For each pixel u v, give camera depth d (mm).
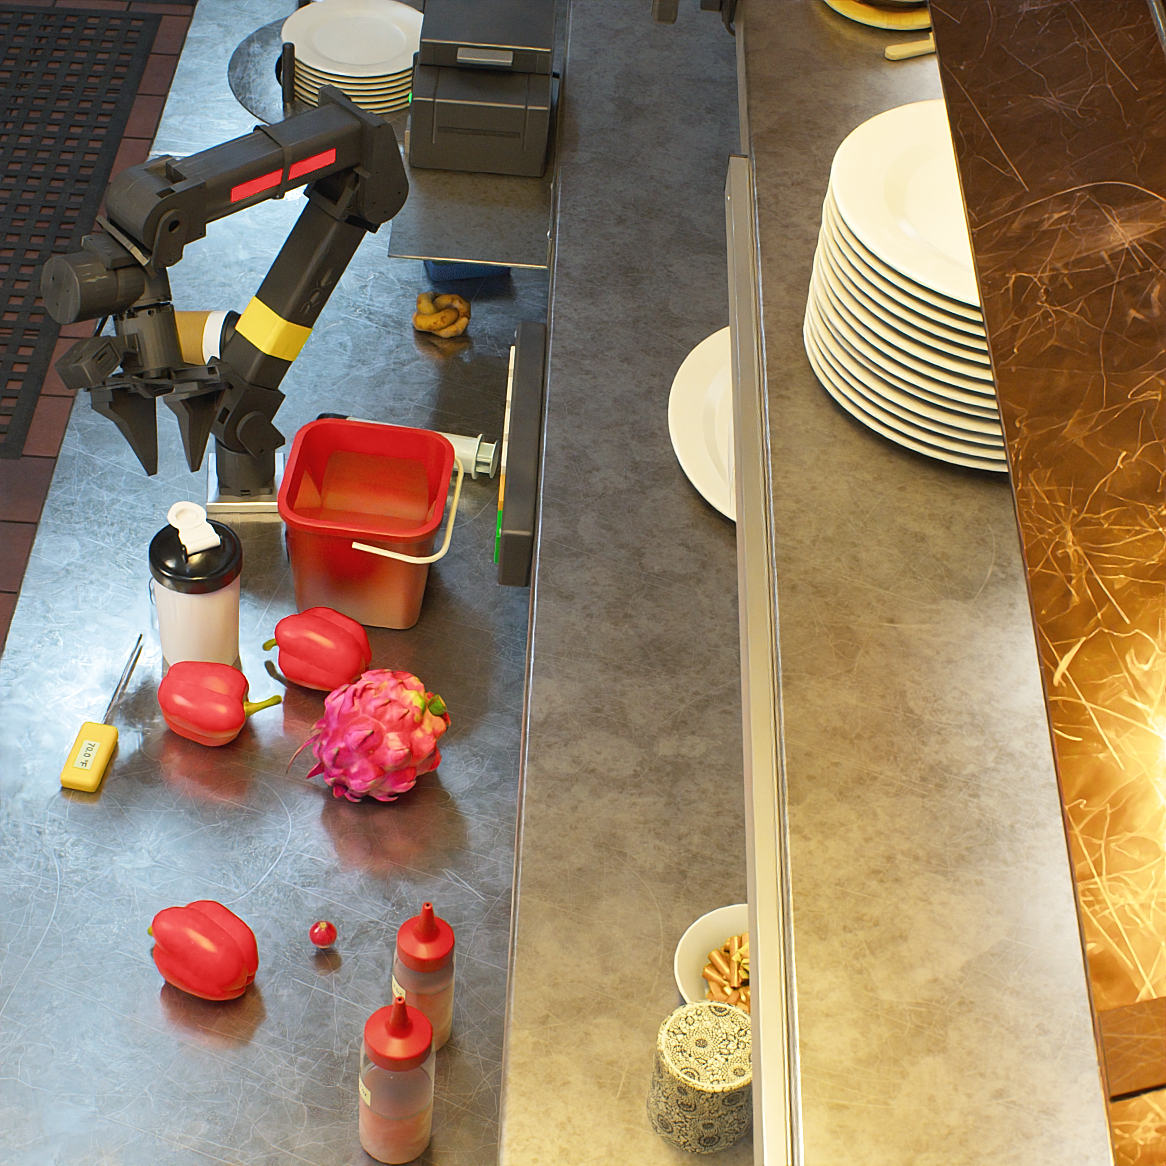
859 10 2091
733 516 2064
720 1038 1590
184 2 4843
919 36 2092
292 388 2529
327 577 2225
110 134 4458
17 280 4106
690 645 1977
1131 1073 961
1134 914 1020
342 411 2508
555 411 2184
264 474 2367
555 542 2054
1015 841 1405
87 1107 1853
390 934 2010
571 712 1909
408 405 2524
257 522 2371
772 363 1722
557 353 2248
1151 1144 937
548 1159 1600
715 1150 1613
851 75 2030
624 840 1816
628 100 2589
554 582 2018
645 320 2297
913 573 1570
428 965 1839
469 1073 1913
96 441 2439
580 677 1939
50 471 3752
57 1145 1824
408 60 2928
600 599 2008
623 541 2063
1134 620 1140
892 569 1571
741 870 1804
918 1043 1290
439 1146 1859
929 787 1431
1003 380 1306
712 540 2074
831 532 1592
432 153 2511
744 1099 1579
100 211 4281
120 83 4603
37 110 4505
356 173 2224
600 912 1762
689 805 1847
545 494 2099
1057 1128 1255
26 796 2083
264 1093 1880
